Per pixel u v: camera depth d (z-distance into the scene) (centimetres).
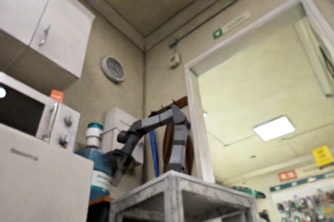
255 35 205.7
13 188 73.4
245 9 218.3
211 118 435.8
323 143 526.0
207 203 105.9
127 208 94.3
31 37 135.2
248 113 427.9
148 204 103.9
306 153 561.5
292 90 383.2
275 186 586.3
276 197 574.3
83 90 194.1
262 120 446.9
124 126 195.0
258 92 384.0
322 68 332.6
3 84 96.5
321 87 380.0
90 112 190.6
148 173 206.6
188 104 212.0
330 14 163.2
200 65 230.2
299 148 540.4
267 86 373.5
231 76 353.5
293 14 191.4
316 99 403.5
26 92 102.1
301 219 524.5
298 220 519.6
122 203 96.7
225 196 92.5
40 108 105.2
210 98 391.3
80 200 89.0
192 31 255.3
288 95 392.6
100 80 215.0
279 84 370.9
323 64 294.6
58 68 145.0
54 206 80.8
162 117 129.1
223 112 422.8
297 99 401.7
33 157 81.7
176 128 120.8
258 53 321.3
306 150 549.4
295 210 538.6
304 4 179.3
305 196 538.1
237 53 220.4
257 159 577.1
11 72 146.1
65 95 178.1
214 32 231.3
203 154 184.7
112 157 183.6
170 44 263.6
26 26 135.5
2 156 74.5
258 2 211.6
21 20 134.4
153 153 203.6
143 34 291.6
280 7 192.0
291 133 487.7
